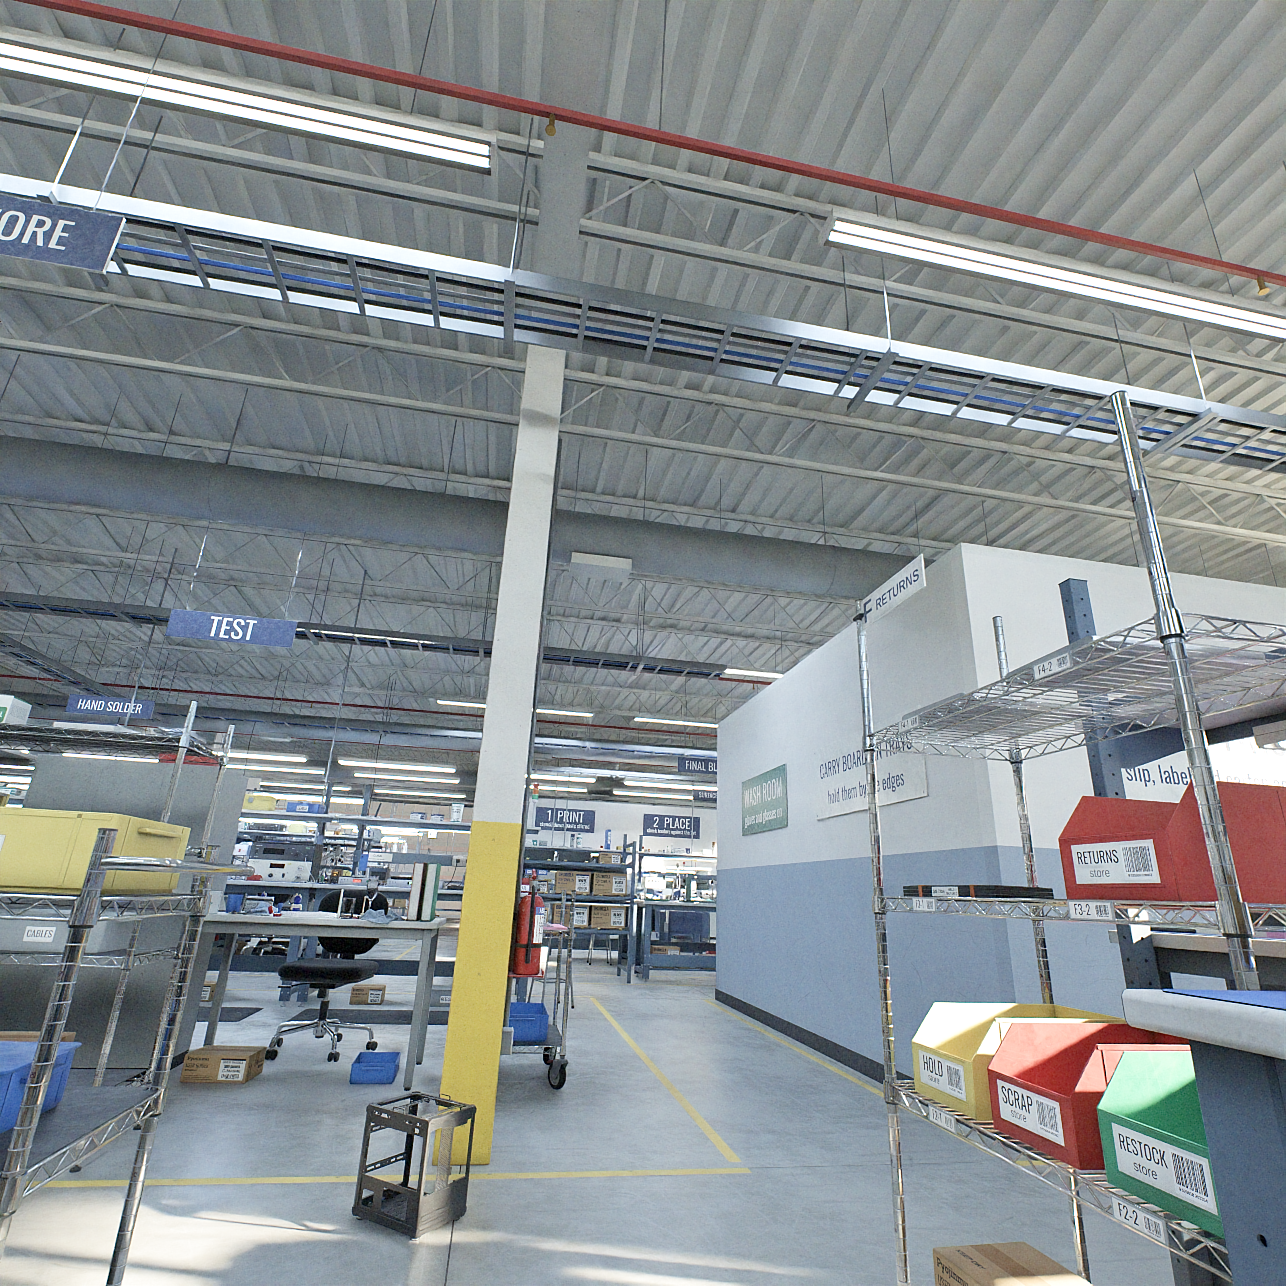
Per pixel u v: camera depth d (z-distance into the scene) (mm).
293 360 5251
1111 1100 1080
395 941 12171
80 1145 2312
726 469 6358
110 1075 2665
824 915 4798
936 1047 1557
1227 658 1214
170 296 4713
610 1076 3813
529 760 3157
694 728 16151
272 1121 2862
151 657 12493
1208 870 999
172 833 1305
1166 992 638
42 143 3736
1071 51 3124
